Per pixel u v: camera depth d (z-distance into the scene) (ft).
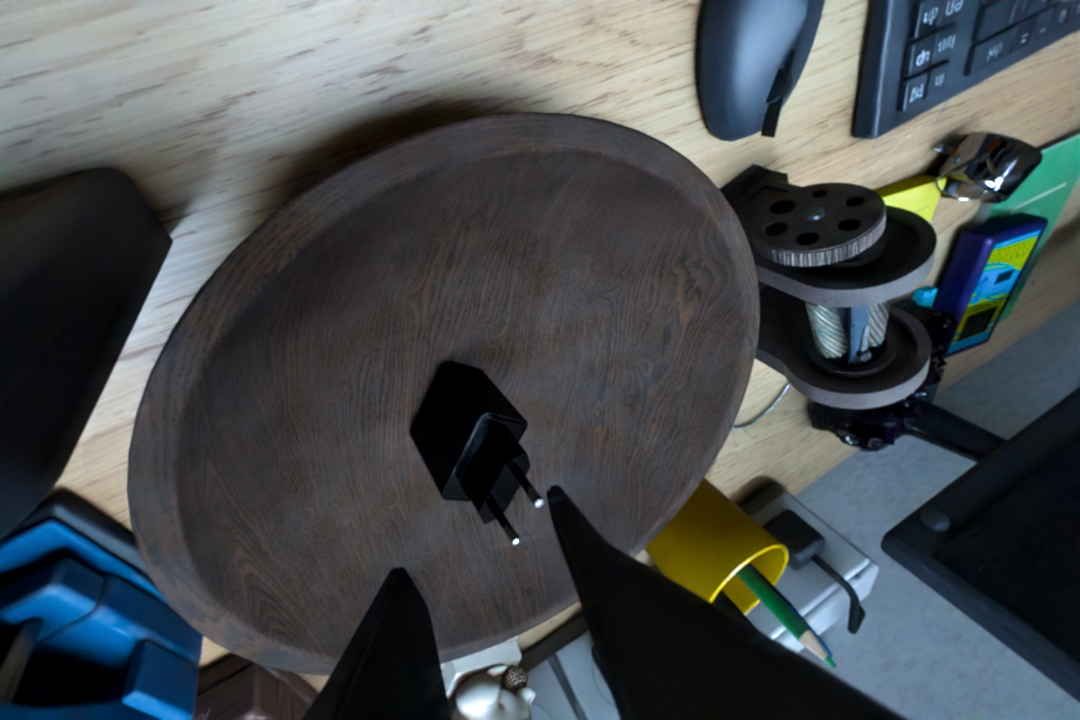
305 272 0.456
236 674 0.822
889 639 1.405
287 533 0.628
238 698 0.789
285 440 0.601
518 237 0.642
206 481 0.490
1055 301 2.045
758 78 0.703
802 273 0.713
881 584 1.519
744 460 1.427
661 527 0.892
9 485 0.200
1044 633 0.775
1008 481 0.974
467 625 0.797
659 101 0.748
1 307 0.232
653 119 0.758
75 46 0.445
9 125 0.449
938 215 1.294
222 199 0.547
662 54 0.714
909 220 0.684
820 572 1.303
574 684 1.223
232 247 0.574
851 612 1.239
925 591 1.480
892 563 1.559
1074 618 0.782
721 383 0.801
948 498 0.971
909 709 1.281
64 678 0.609
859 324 0.763
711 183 0.562
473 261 0.652
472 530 0.859
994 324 1.519
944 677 1.317
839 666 1.380
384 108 0.580
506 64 0.621
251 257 0.379
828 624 1.336
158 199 0.521
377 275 0.570
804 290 0.695
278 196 0.571
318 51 0.526
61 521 0.596
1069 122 1.380
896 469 1.806
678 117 0.778
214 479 0.504
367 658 0.248
